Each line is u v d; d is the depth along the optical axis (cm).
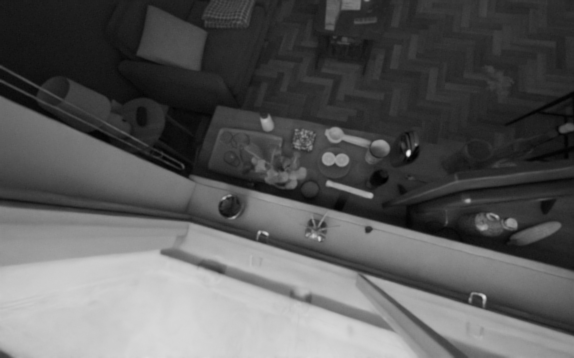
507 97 170.9
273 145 71.7
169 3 160.7
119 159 48.3
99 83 146.8
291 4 222.0
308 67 201.0
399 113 179.0
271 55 209.6
